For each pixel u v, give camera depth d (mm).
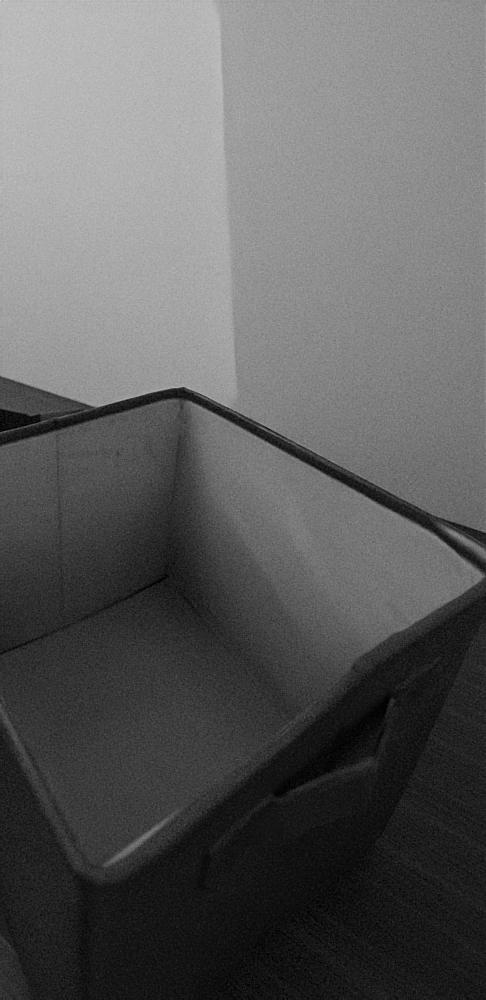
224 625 512
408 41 608
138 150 842
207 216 818
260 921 320
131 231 903
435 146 628
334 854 345
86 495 463
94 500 472
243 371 881
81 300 1021
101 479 467
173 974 240
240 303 840
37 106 918
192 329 906
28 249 1049
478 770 461
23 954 312
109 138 863
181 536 536
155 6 749
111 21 791
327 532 381
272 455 409
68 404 1113
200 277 862
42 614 491
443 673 288
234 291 838
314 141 698
